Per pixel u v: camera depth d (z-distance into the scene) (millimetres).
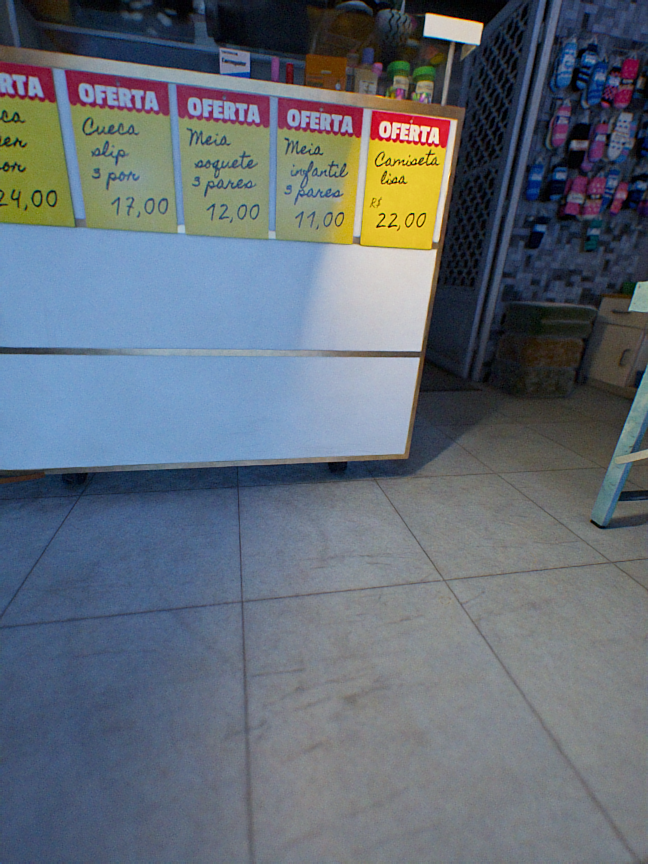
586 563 938
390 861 446
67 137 799
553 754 554
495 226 2263
